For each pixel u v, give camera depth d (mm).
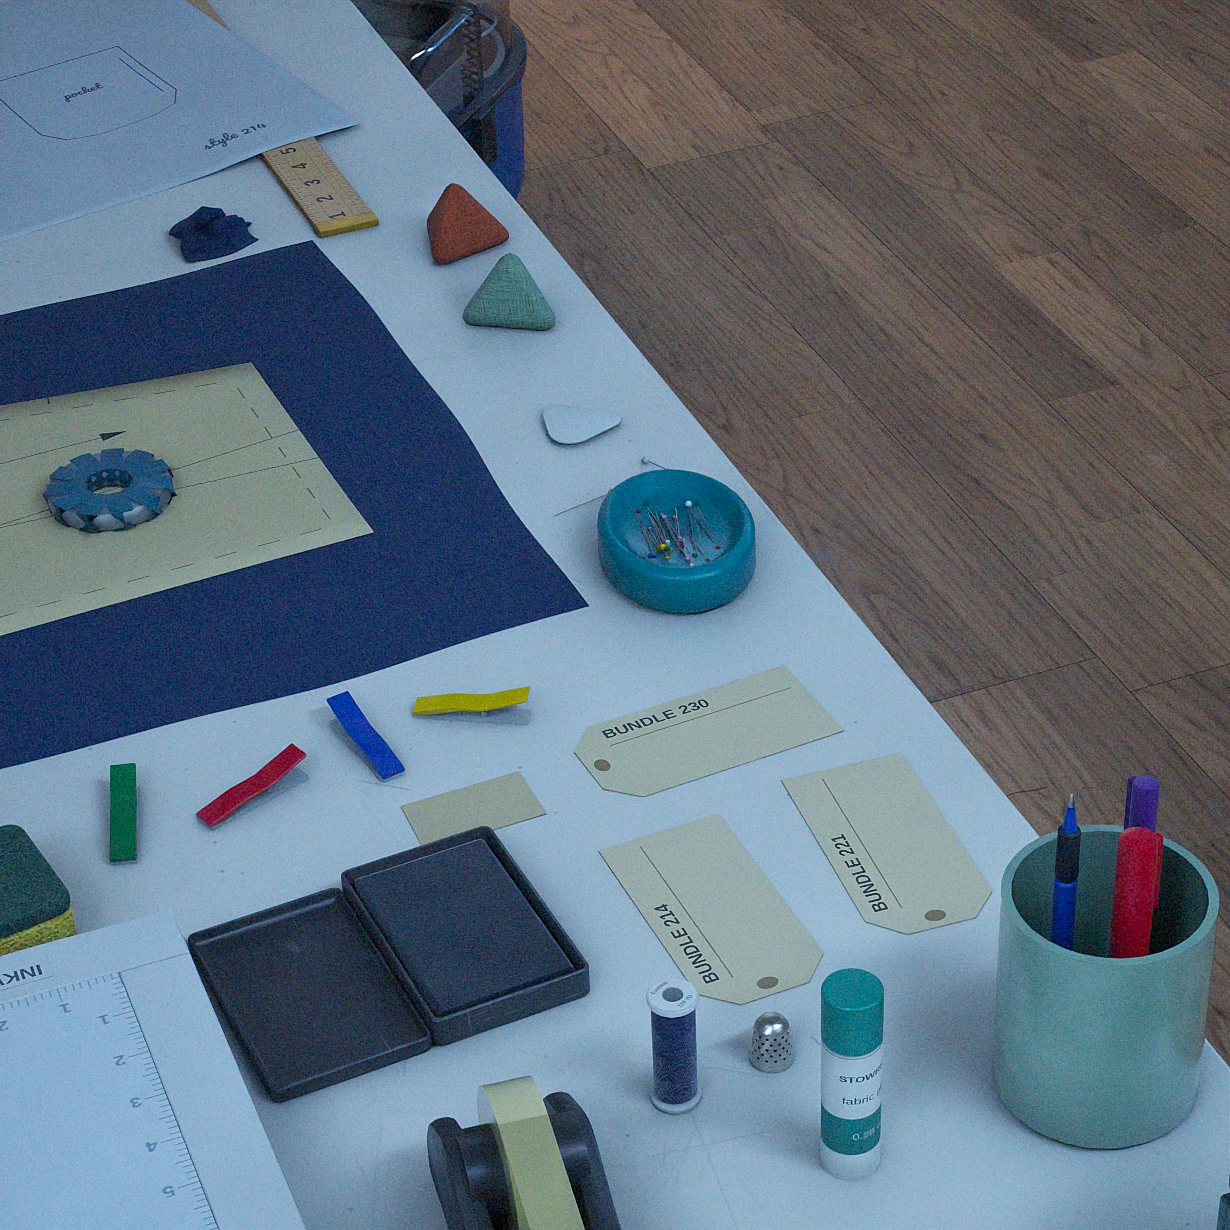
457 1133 1122
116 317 1755
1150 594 3083
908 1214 1145
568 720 1414
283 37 2080
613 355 1697
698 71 4178
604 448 1615
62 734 1419
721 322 3587
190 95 1997
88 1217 1085
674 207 3839
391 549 1540
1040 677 2971
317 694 1439
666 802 1360
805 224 3787
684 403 3434
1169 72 4119
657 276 3688
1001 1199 1150
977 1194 1153
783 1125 1187
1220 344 3500
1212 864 2725
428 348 1712
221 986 1263
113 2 2133
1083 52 4183
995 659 2999
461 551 1536
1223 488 3244
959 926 1282
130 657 1469
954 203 3820
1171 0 4319
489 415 1648
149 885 1325
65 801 1377
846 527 3208
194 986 1186
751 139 3994
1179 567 3122
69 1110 1132
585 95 4127
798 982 1255
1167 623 3039
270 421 1648
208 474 1605
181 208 1869
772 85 4131
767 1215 1148
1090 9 4304
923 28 4270
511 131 3620
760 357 3515
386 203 1864
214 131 1951
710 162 3942
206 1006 1177
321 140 1942
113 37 2082
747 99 4097
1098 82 4101
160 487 1573
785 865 1320
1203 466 3282
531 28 4321
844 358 3505
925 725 1400
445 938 1267
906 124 4015
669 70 4185
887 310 3596
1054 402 3406
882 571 3136
